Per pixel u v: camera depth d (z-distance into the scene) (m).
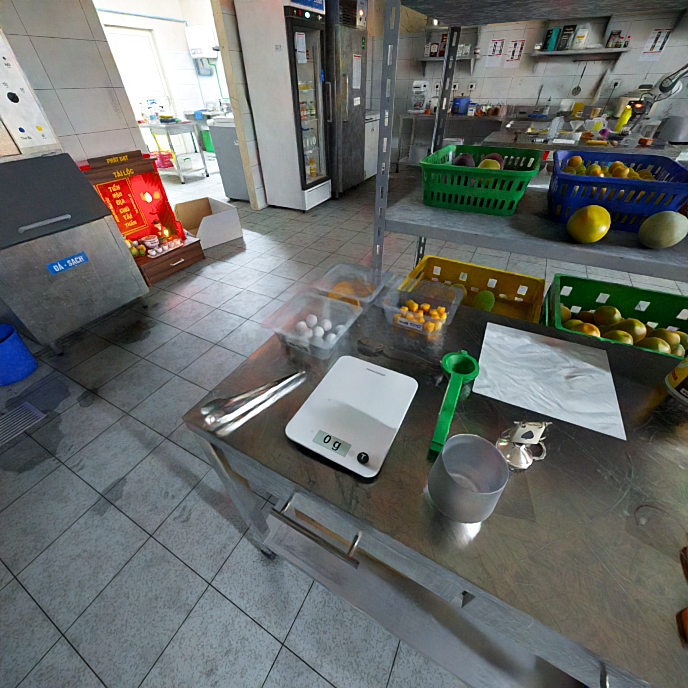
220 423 0.521
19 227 1.518
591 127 2.971
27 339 2.016
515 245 0.693
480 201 0.873
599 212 0.631
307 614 0.951
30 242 1.575
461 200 0.849
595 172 0.712
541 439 0.458
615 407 0.553
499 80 4.631
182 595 0.992
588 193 0.693
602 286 1.033
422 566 0.428
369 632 0.918
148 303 2.321
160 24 6.012
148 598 0.988
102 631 0.930
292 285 2.487
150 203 2.693
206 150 7.579
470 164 0.866
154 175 2.529
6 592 1.006
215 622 0.941
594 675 0.366
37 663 0.881
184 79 6.690
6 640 0.919
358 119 3.931
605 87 4.161
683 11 3.510
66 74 2.051
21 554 1.088
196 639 0.913
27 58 1.883
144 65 6.059
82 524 1.158
